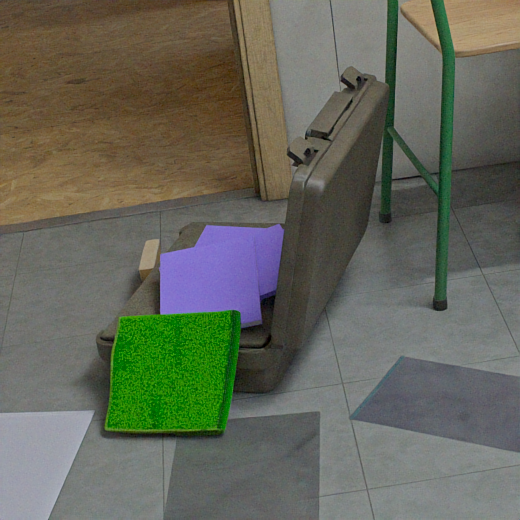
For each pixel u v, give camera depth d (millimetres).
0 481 2152
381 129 2467
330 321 2483
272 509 2010
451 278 2568
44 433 2261
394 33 2632
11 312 2674
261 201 2987
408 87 2902
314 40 2842
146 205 3040
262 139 2917
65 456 2195
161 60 3956
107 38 4224
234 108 3522
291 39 2837
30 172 3315
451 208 2835
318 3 2808
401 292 2545
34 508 2076
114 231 2948
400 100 2913
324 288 2301
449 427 2138
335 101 2301
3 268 2856
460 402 2196
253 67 2847
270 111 2892
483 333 2376
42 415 2316
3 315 2667
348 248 2439
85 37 4266
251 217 2921
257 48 2830
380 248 2715
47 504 2085
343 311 2509
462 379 2255
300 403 2255
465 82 2906
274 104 2885
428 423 2155
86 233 2957
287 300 2179
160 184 3143
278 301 2183
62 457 2192
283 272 2155
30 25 4477
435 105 2924
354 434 2155
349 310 2510
